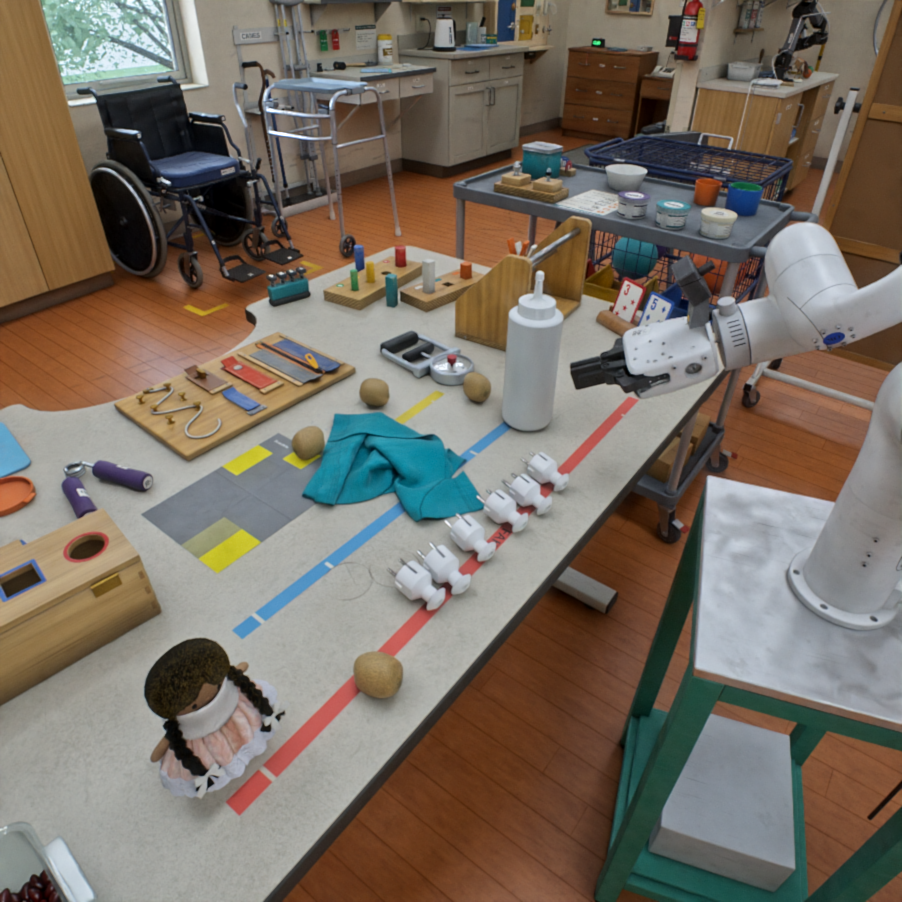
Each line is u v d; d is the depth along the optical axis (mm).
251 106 4020
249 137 4104
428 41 4852
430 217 4303
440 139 4973
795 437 2290
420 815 1243
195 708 500
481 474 914
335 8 4231
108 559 647
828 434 2308
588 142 6389
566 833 1217
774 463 2166
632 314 1262
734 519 861
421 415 1033
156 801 544
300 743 590
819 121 4646
